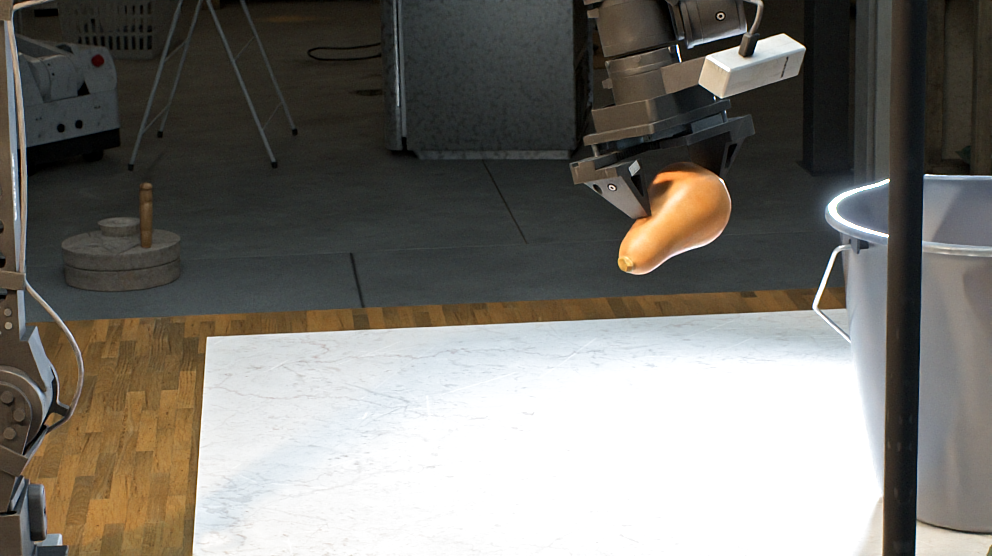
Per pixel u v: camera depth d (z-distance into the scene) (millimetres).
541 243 7136
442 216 7509
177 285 6755
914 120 1307
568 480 2409
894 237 1325
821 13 7851
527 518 2306
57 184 8138
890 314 1337
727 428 2558
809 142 8001
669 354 2835
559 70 8214
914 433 1351
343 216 7547
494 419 2610
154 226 7482
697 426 2567
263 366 2832
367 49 10821
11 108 1968
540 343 2896
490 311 3051
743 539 2235
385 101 8341
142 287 6716
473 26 8216
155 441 2572
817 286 6555
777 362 2791
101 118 8425
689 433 2545
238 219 7546
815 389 2685
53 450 2552
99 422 2643
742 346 2860
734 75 1847
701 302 3066
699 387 2704
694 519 2291
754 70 1862
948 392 2175
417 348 2889
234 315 3066
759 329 2930
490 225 7371
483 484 2405
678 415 2606
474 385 2735
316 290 6659
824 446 2491
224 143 8763
